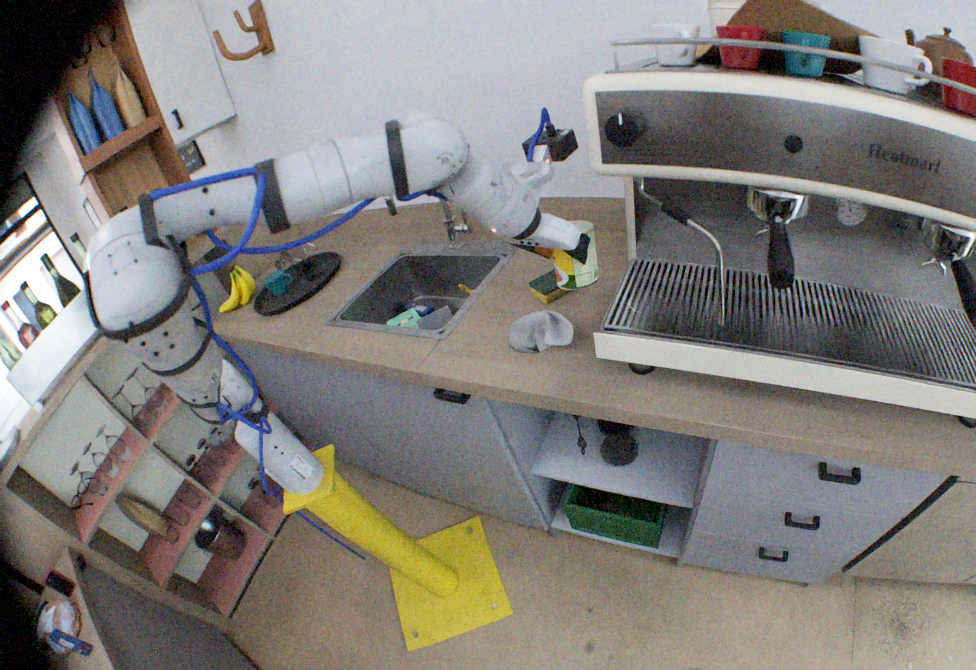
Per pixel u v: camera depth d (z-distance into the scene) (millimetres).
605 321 592
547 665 1109
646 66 398
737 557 1047
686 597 1222
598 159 441
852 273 584
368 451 1348
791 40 322
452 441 1009
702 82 341
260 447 567
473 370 733
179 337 262
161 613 787
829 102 308
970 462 474
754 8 321
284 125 1041
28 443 435
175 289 221
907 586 1083
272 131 1067
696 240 645
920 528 680
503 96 864
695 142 390
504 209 453
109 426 877
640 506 1346
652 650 1114
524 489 1099
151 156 842
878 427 550
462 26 732
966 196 305
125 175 763
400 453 1229
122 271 174
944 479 558
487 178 407
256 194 239
